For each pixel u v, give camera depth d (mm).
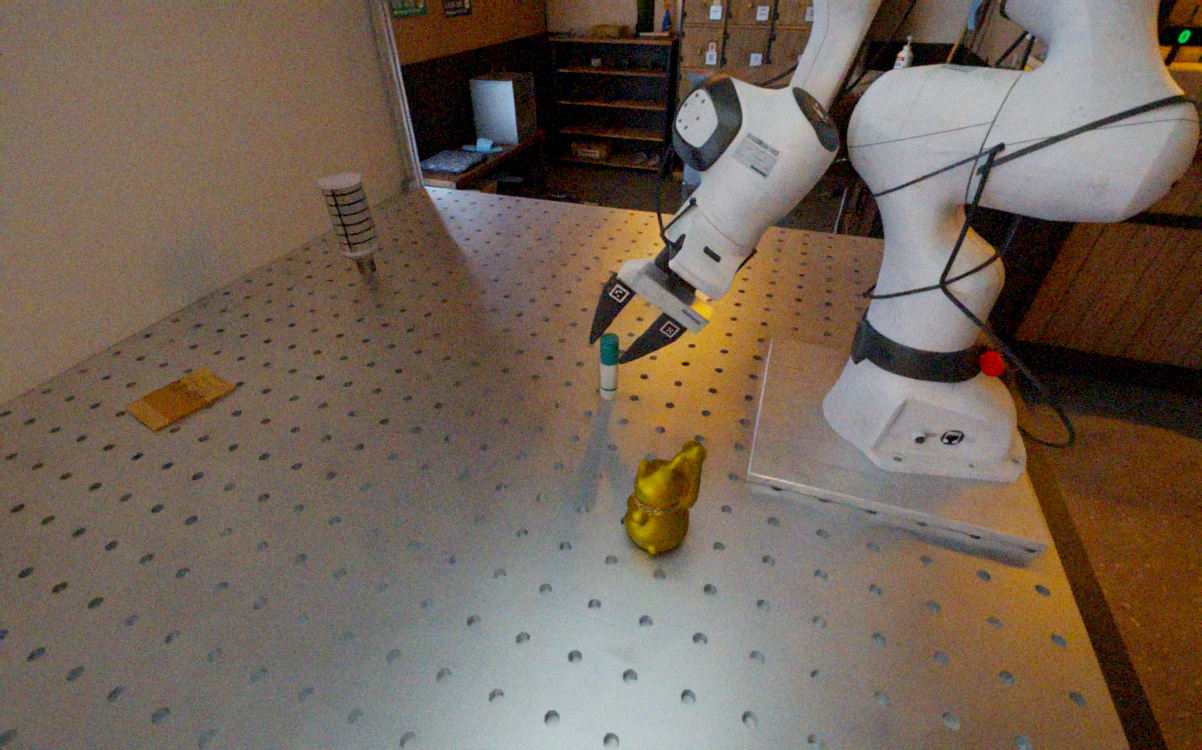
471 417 719
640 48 4040
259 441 686
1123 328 2056
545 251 1130
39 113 725
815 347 815
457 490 619
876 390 610
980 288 516
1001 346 491
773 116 493
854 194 3143
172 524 585
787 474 614
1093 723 425
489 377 788
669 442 678
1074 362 2172
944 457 620
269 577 533
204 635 488
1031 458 655
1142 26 398
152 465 654
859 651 471
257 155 1029
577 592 518
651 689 448
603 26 4023
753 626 490
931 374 571
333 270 1068
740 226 539
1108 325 2068
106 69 784
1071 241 1953
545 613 501
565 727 426
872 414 619
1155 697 1238
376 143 1312
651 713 434
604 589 520
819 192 2362
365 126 1269
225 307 956
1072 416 1997
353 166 1258
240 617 501
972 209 467
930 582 523
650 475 504
